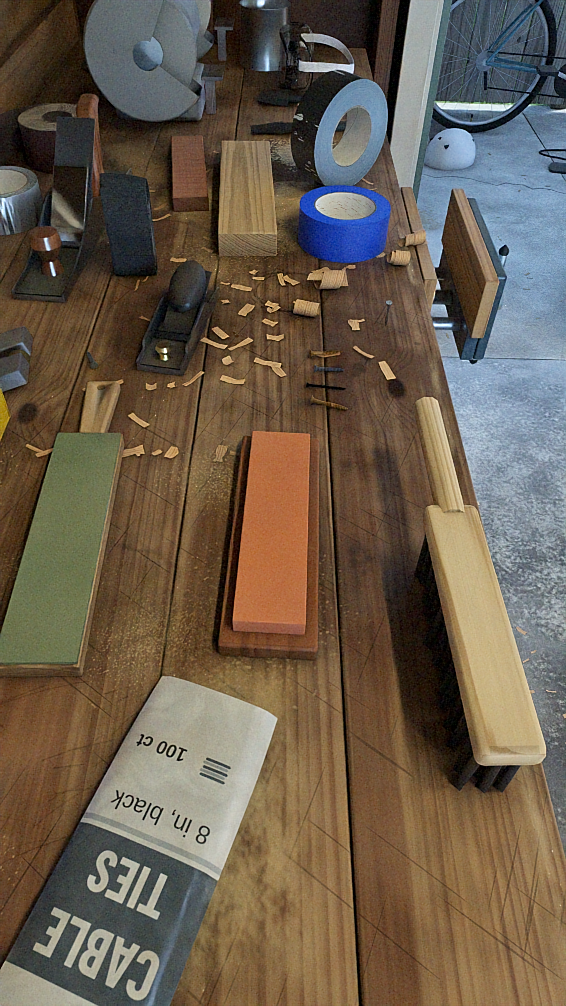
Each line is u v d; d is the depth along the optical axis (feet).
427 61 5.007
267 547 1.744
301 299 2.711
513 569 5.621
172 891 1.252
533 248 9.258
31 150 3.390
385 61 5.085
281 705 1.566
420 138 5.439
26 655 1.575
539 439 6.690
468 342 3.135
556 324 8.041
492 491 6.207
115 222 2.595
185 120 3.930
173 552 1.854
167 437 2.158
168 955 1.193
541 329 7.964
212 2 5.069
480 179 10.706
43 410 2.233
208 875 1.281
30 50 4.020
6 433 2.155
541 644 5.155
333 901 1.303
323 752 1.496
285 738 1.514
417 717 1.554
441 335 7.839
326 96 3.034
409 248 3.005
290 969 1.229
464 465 2.102
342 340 2.532
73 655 1.578
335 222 2.813
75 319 2.585
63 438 2.065
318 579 1.750
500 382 7.280
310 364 2.430
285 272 2.847
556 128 12.228
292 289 2.759
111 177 2.509
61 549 1.783
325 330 2.574
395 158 5.509
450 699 1.514
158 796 1.360
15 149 3.573
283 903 1.299
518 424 6.832
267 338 2.517
